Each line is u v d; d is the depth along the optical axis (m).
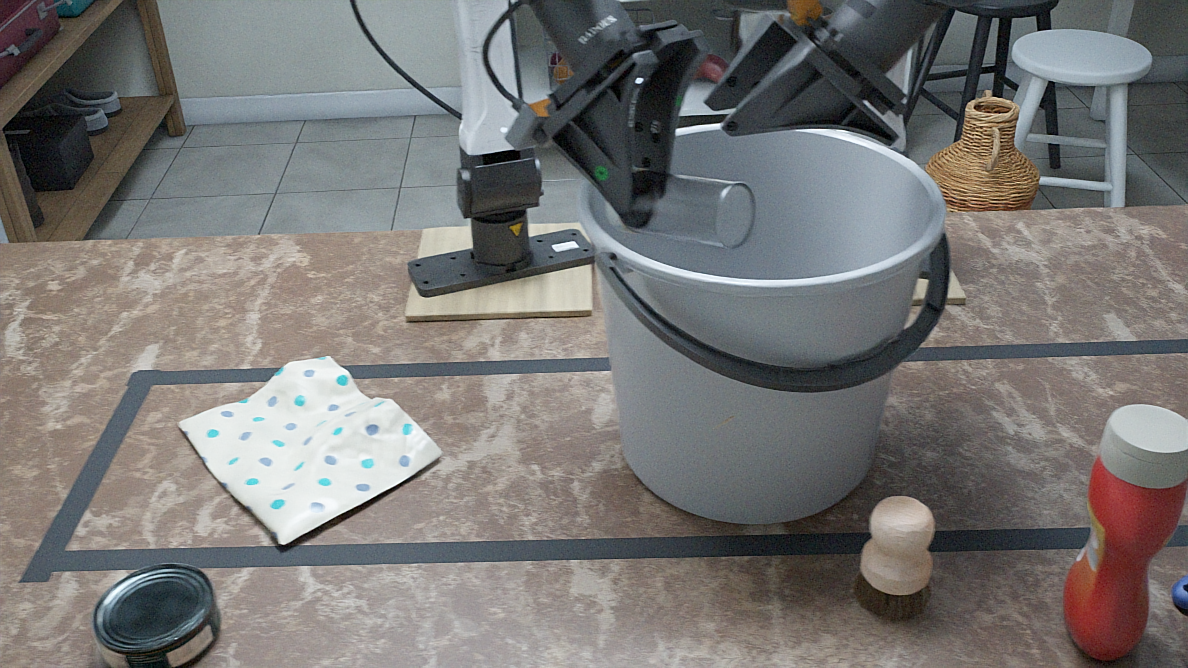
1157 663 0.823
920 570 0.849
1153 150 3.231
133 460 1.045
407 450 1.021
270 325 1.228
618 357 0.932
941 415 1.067
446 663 0.841
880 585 0.854
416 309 1.229
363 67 3.508
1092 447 1.023
